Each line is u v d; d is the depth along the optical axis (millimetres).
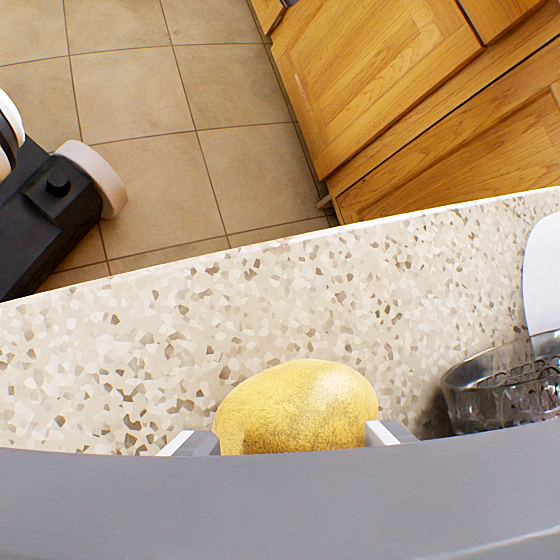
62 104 1060
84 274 1003
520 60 620
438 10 705
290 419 115
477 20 643
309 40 1063
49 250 810
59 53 1082
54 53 1076
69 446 131
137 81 1160
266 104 1310
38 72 1047
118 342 145
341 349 177
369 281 190
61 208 809
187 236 1124
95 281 147
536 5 544
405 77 831
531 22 576
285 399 120
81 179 836
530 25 579
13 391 127
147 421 143
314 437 114
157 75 1188
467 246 219
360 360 179
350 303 183
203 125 1211
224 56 1292
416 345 192
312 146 1173
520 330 224
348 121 1032
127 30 1181
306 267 179
